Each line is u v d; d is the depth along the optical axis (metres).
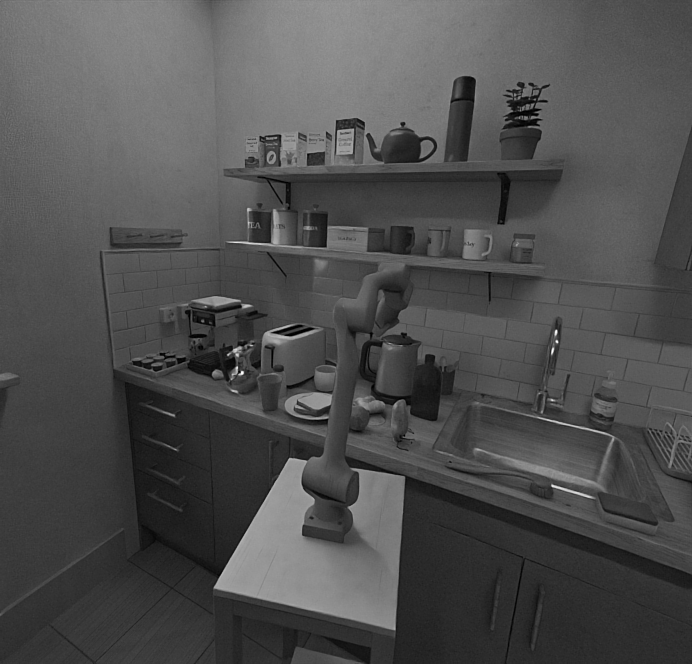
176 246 1.712
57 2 1.211
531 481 0.929
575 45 1.159
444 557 1.060
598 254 1.231
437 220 1.436
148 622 1.478
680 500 0.922
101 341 1.475
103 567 1.624
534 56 1.207
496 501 0.919
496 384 1.448
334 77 1.505
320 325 1.751
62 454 1.414
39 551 1.403
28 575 1.386
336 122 1.396
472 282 1.415
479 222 1.372
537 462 1.315
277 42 1.585
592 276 1.250
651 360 1.217
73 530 1.498
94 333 1.447
